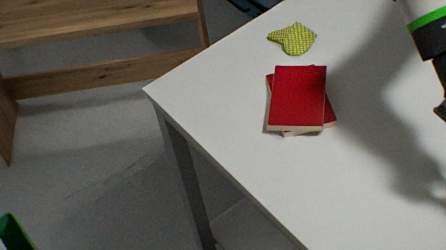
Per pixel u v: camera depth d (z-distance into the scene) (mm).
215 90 1483
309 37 1540
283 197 1269
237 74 1508
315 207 1245
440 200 1222
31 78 2686
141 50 2947
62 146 2624
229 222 2014
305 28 1554
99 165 2535
